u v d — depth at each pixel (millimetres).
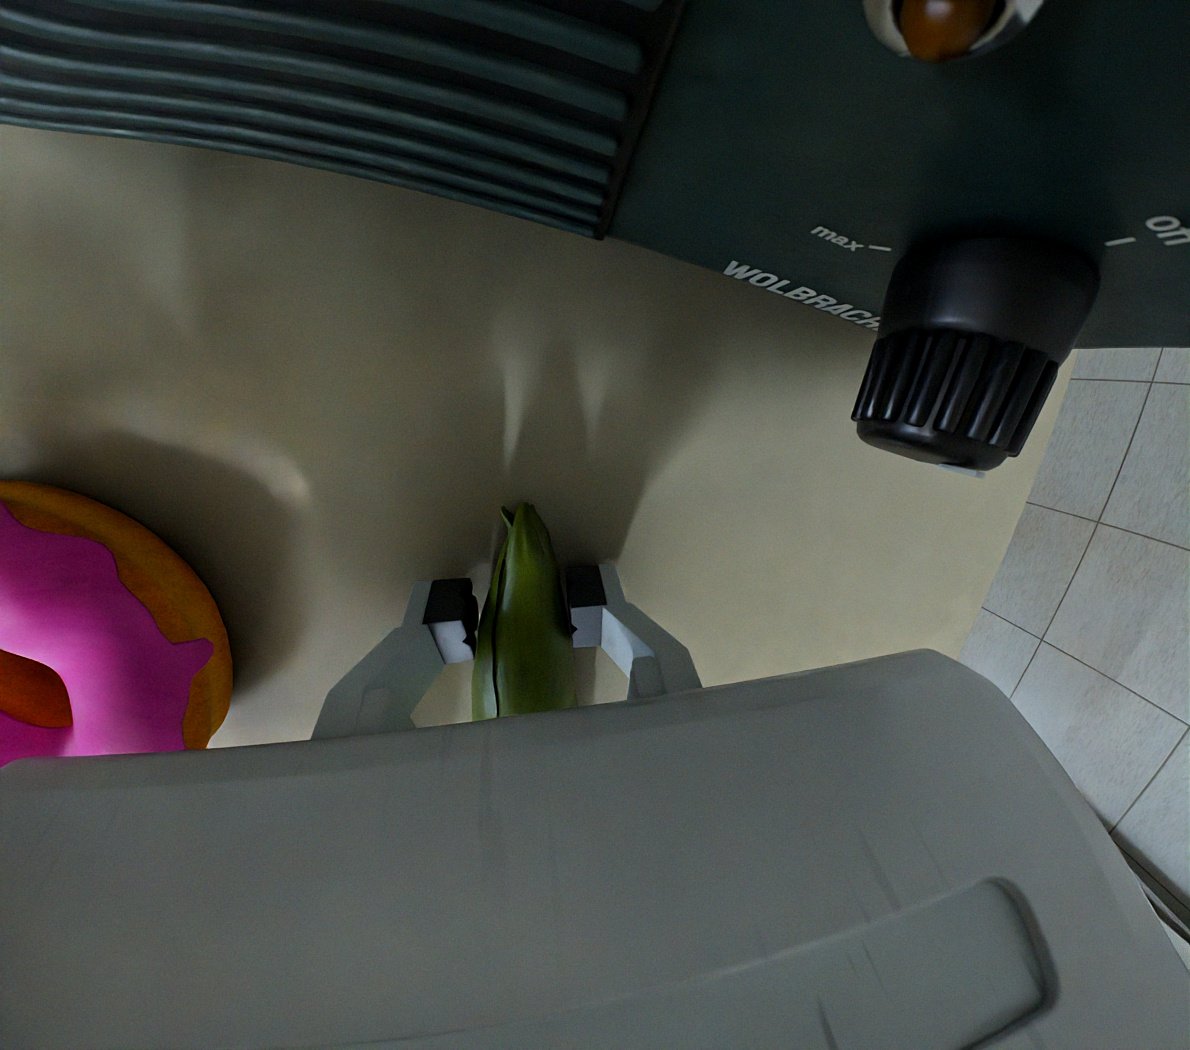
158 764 57
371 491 107
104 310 82
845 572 137
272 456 100
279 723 130
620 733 65
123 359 87
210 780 56
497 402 103
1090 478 497
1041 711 545
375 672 81
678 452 114
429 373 98
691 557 127
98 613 77
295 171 79
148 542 92
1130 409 447
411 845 51
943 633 155
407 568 116
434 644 97
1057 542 540
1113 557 468
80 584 75
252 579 111
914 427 52
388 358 96
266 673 122
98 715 80
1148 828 391
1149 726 410
